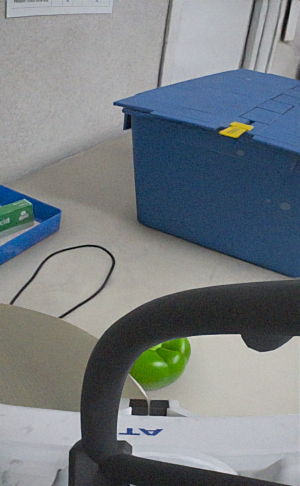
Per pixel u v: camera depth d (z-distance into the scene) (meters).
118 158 0.926
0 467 0.100
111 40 0.824
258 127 0.487
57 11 0.640
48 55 0.697
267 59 1.824
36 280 0.563
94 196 0.770
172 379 0.392
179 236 0.674
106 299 0.547
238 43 1.801
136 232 0.684
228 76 0.774
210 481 0.052
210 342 0.500
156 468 0.060
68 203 0.741
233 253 0.642
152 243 0.662
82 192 0.779
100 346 0.060
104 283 0.568
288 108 0.601
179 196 0.615
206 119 0.489
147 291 0.568
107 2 0.731
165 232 0.685
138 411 0.191
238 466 0.114
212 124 0.475
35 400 0.314
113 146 0.984
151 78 1.053
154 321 0.051
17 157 0.784
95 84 0.869
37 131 0.794
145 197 0.650
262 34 1.746
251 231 0.594
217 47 1.867
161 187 0.619
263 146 0.463
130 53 0.911
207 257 0.645
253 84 0.733
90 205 0.742
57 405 0.313
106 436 0.066
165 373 0.382
